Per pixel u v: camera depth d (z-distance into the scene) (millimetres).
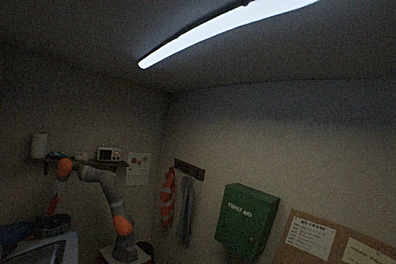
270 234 1003
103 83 1576
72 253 1029
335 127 807
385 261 582
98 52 997
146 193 2111
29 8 612
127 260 1147
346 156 745
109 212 1771
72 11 571
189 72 1284
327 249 720
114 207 1170
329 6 384
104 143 1680
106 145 1698
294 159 974
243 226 1004
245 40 700
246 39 690
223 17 509
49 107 1235
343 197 725
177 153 1890
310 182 879
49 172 1289
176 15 581
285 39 610
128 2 502
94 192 1635
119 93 1720
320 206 809
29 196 1202
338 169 769
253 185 1163
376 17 394
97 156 1539
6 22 767
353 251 644
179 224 1533
